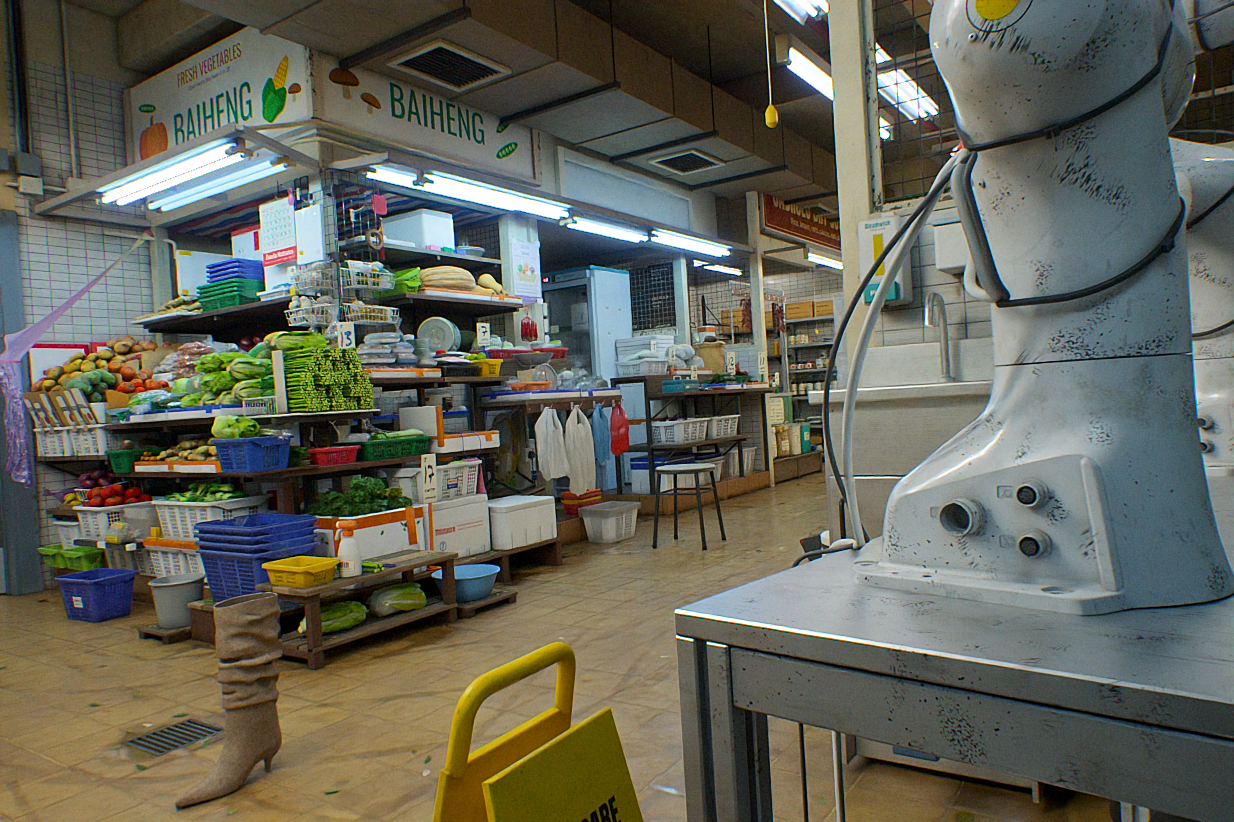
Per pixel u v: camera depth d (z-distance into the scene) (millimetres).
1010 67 446
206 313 4688
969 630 444
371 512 3608
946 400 1713
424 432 4154
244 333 5289
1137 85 451
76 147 4931
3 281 4575
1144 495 473
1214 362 1030
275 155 3984
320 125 4159
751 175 6901
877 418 1795
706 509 6349
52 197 4816
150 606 4087
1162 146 470
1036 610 474
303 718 2426
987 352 1975
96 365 4469
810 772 1889
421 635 3252
